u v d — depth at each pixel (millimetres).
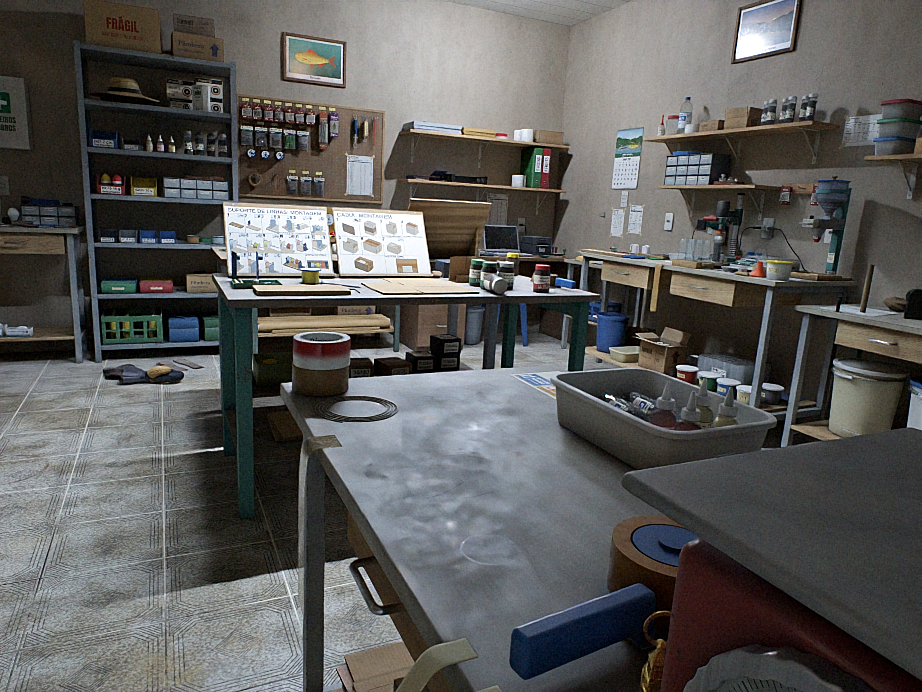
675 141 4357
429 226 3134
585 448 931
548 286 2630
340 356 1104
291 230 2716
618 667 486
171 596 1821
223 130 4554
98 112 4218
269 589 1878
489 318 3358
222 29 4414
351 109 4872
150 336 4393
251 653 1613
